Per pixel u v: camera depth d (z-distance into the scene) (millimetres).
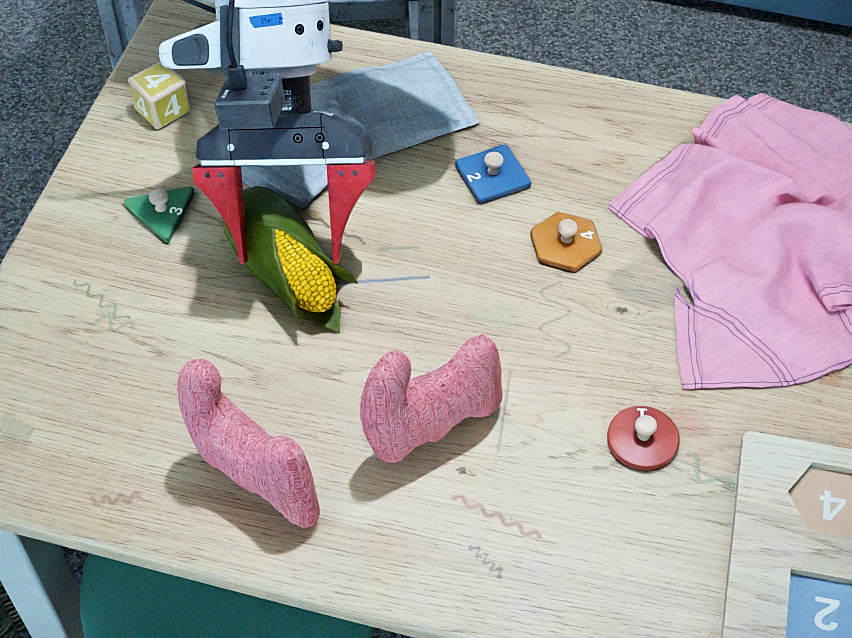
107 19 1534
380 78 1335
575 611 1025
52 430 1117
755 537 1046
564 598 1031
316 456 1103
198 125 1315
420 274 1210
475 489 1085
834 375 1148
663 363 1155
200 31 1081
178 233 1237
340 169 1119
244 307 1189
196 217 1248
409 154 1293
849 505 1071
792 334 1161
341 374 1149
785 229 1197
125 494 1082
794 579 1034
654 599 1031
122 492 1083
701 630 1016
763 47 2133
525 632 1015
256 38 1065
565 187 1270
